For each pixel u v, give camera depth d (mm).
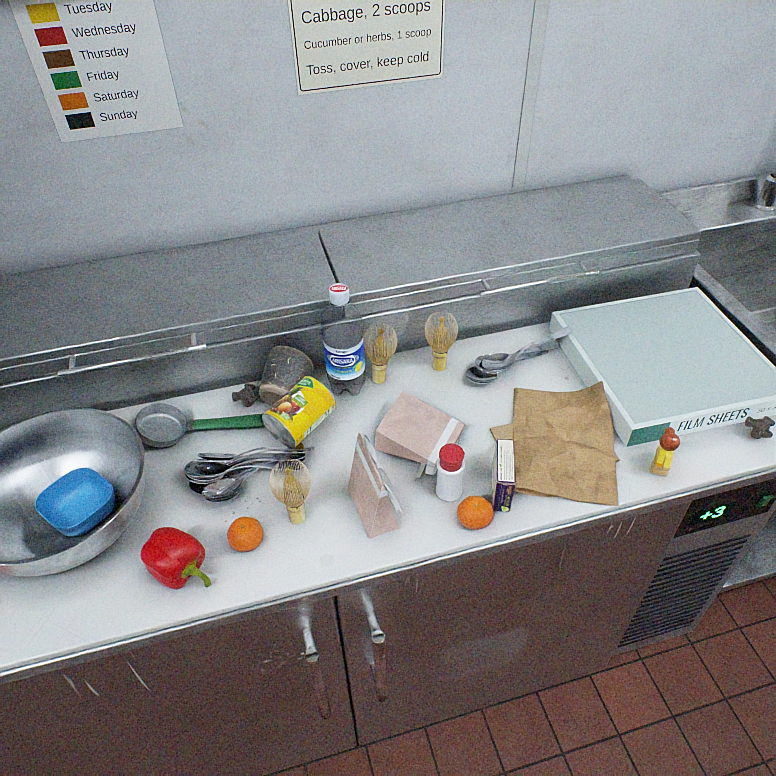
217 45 1122
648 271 1345
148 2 1051
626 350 1213
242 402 1198
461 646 1258
